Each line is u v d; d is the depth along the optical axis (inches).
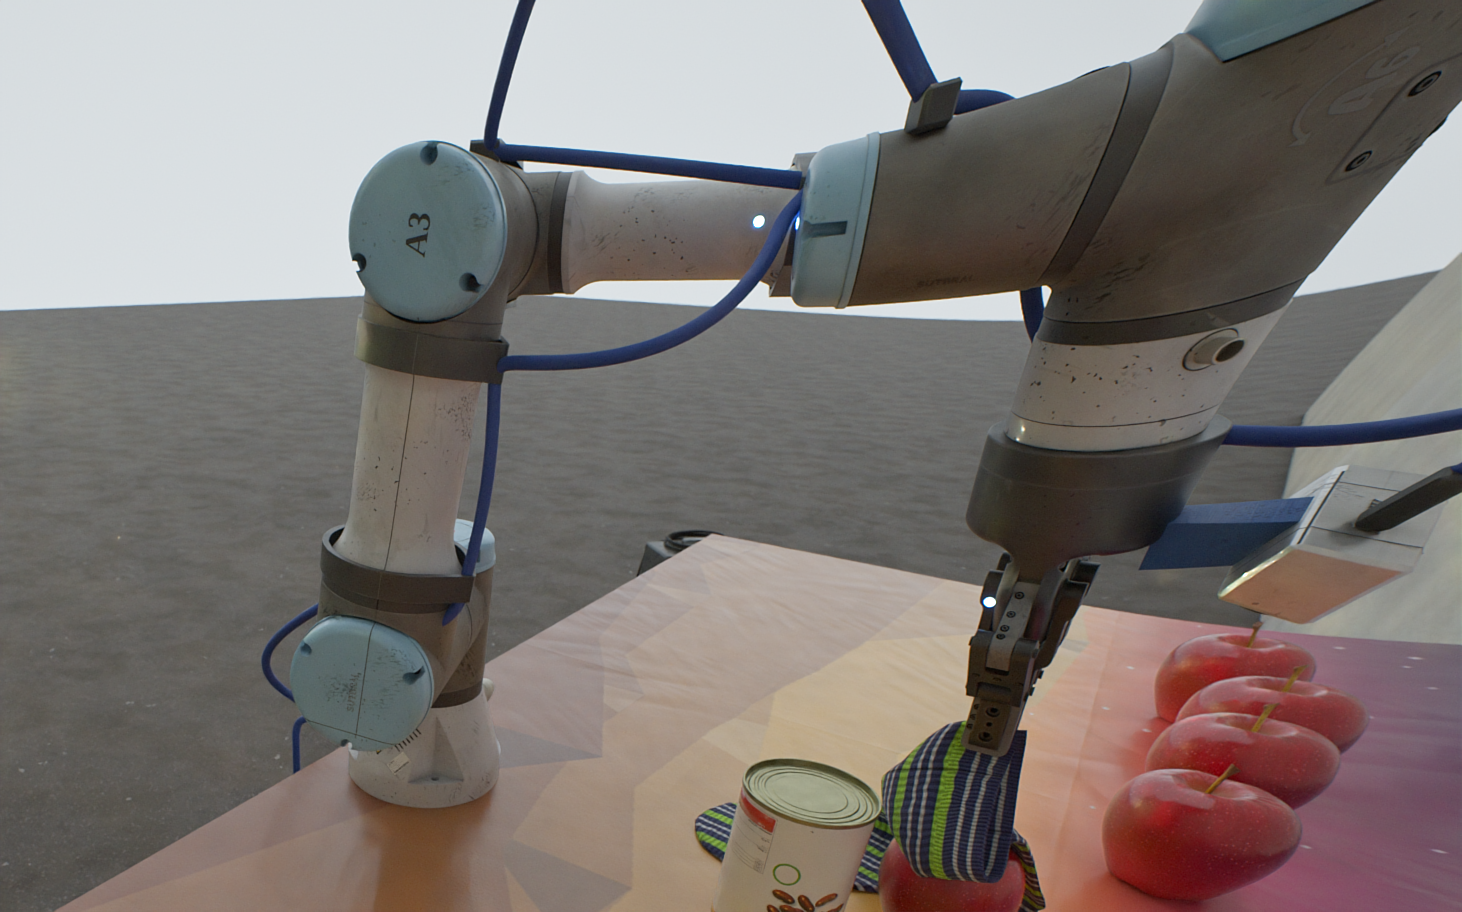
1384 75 13.39
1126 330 14.82
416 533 20.21
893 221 14.70
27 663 108.18
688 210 19.16
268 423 248.59
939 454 231.68
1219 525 15.83
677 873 25.36
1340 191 13.92
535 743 31.70
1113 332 14.91
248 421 250.21
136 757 89.61
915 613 43.98
